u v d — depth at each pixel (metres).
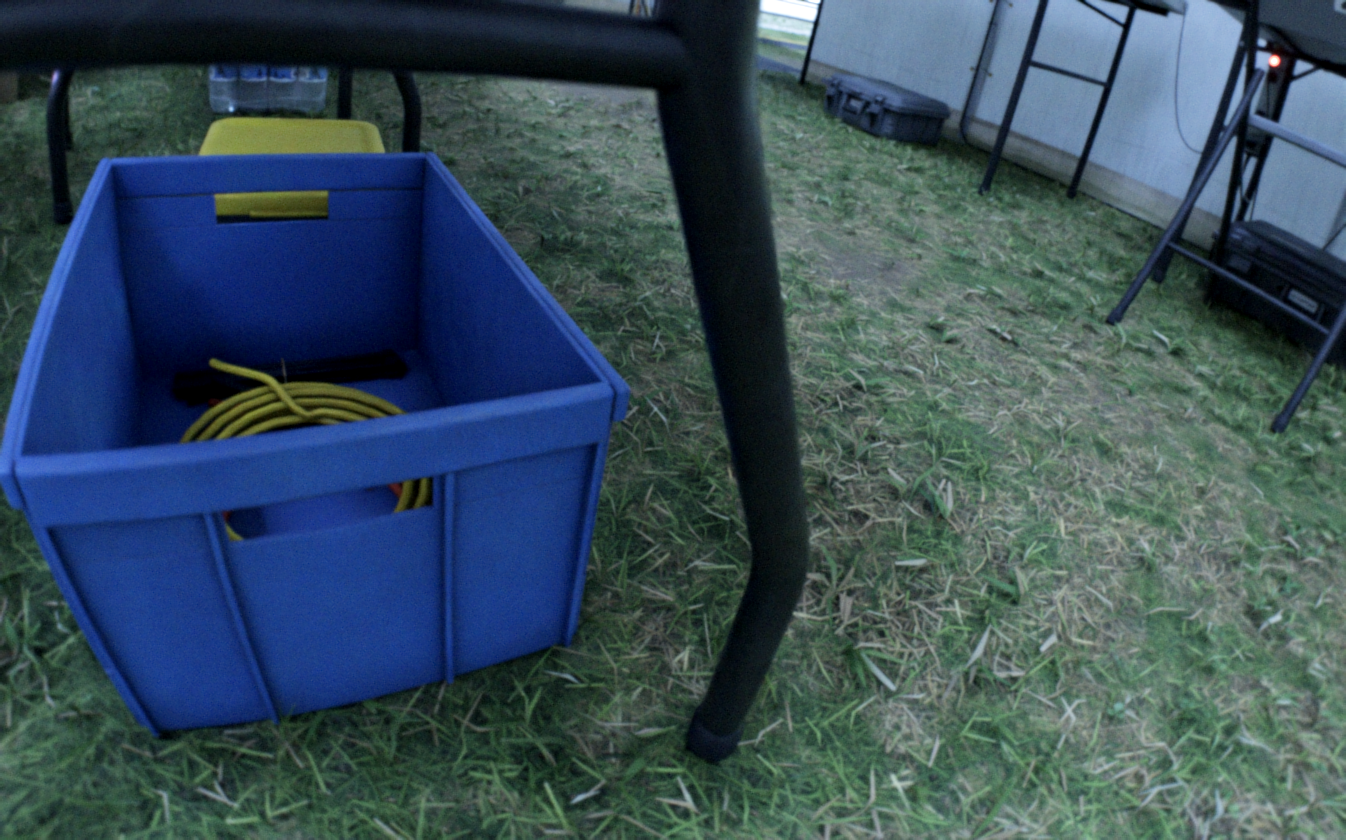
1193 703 0.421
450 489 0.325
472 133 1.526
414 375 0.675
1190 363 1.123
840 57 3.442
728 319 0.221
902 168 2.088
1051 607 0.547
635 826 0.334
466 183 1.224
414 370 0.683
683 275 1.048
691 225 0.204
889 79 3.188
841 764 0.392
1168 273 1.658
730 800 0.359
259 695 0.319
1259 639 0.508
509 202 1.182
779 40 5.459
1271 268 1.268
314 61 0.132
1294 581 0.589
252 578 0.289
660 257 1.068
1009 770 0.392
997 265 1.403
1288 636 0.508
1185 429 0.890
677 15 0.170
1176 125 2.109
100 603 0.244
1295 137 1.032
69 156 0.980
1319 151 0.989
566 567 0.408
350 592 0.325
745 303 0.216
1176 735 0.412
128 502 0.232
